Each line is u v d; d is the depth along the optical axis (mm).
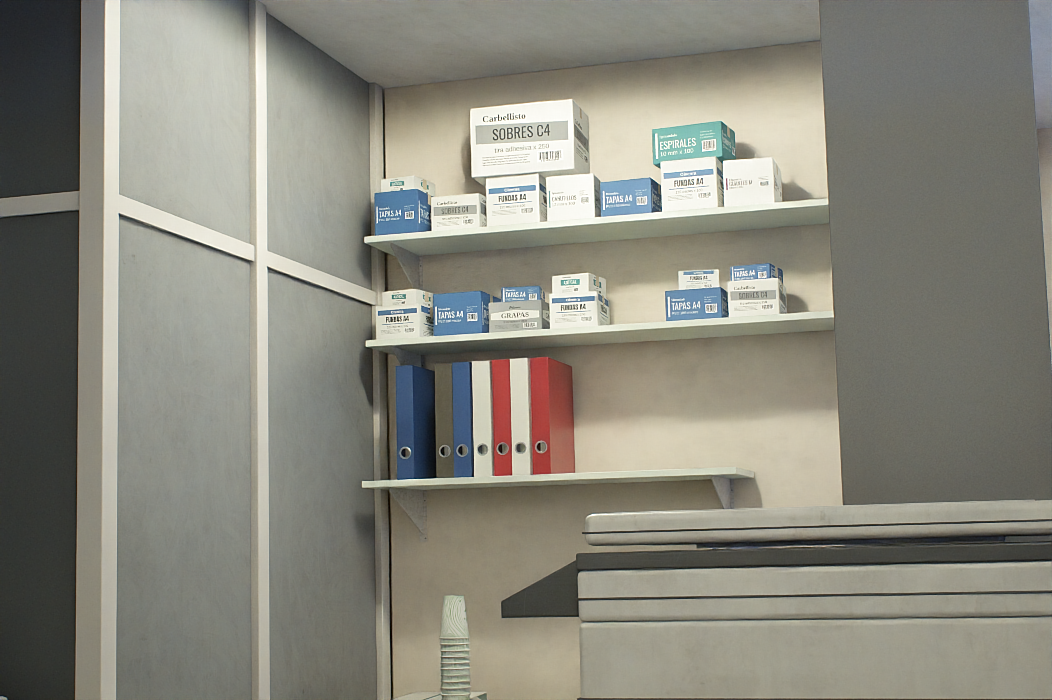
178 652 3669
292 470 4298
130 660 3472
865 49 2611
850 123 2605
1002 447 2485
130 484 3513
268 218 4247
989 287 2516
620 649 1910
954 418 2510
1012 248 2513
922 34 2588
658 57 4798
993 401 2496
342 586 4568
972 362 2511
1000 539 1884
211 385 3893
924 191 2560
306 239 4470
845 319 2574
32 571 3416
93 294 3423
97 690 3321
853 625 1838
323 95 4640
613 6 4338
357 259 4812
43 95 3534
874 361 2554
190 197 3847
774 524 1875
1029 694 1777
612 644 1913
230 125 4069
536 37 4584
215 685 3826
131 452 3525
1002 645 1790
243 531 4008
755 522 1881
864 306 2567
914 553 1827
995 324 2508
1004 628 1791
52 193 3490
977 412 2501
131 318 3557
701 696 1877
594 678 1915
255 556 4037
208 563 3828
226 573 3911
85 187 3456
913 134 2575
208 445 3861
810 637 1849
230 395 3984
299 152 4459
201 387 3845
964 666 1799
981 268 2523
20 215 3513
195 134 3889
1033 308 2494
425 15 4373
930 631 1813
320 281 4514
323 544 4461
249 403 4080
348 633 4589
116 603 3394
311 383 4446
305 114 4512
